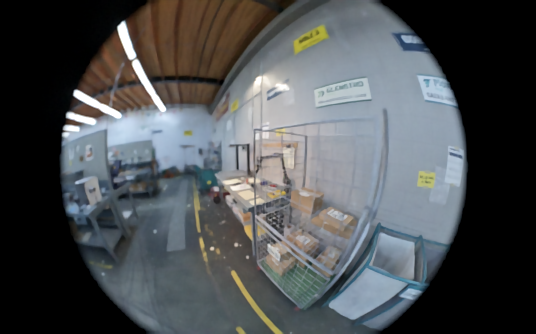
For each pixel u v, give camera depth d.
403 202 0.461
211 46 1.966
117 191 0.951
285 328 0.316
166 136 5.589
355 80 0.670
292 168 1.505
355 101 0.741
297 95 1.300
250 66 2.202
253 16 1.095
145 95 3.255
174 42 1.184
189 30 1.100
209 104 6.797
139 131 4.388
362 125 0.749
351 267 0.775
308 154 1.308
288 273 0.907
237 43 2.039
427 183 0.270
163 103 4.686
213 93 4.873
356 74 0.641
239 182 1.910
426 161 0.281
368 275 0.313
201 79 3.549
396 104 0.432
